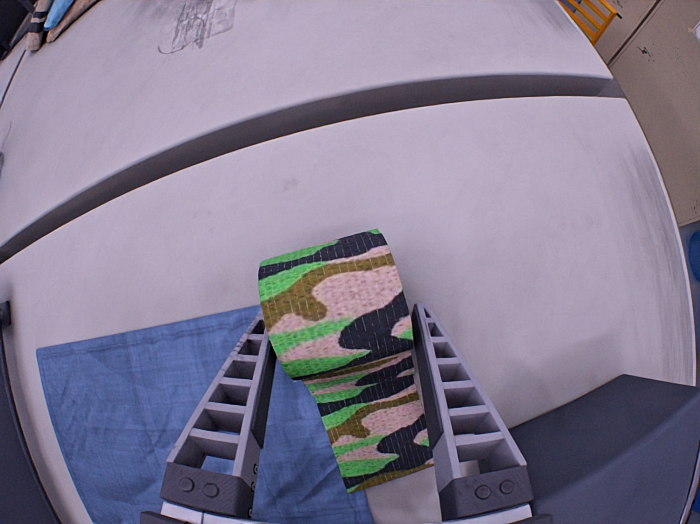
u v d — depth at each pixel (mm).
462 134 175
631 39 864
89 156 190
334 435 152
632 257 159
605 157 170
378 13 194
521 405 151
